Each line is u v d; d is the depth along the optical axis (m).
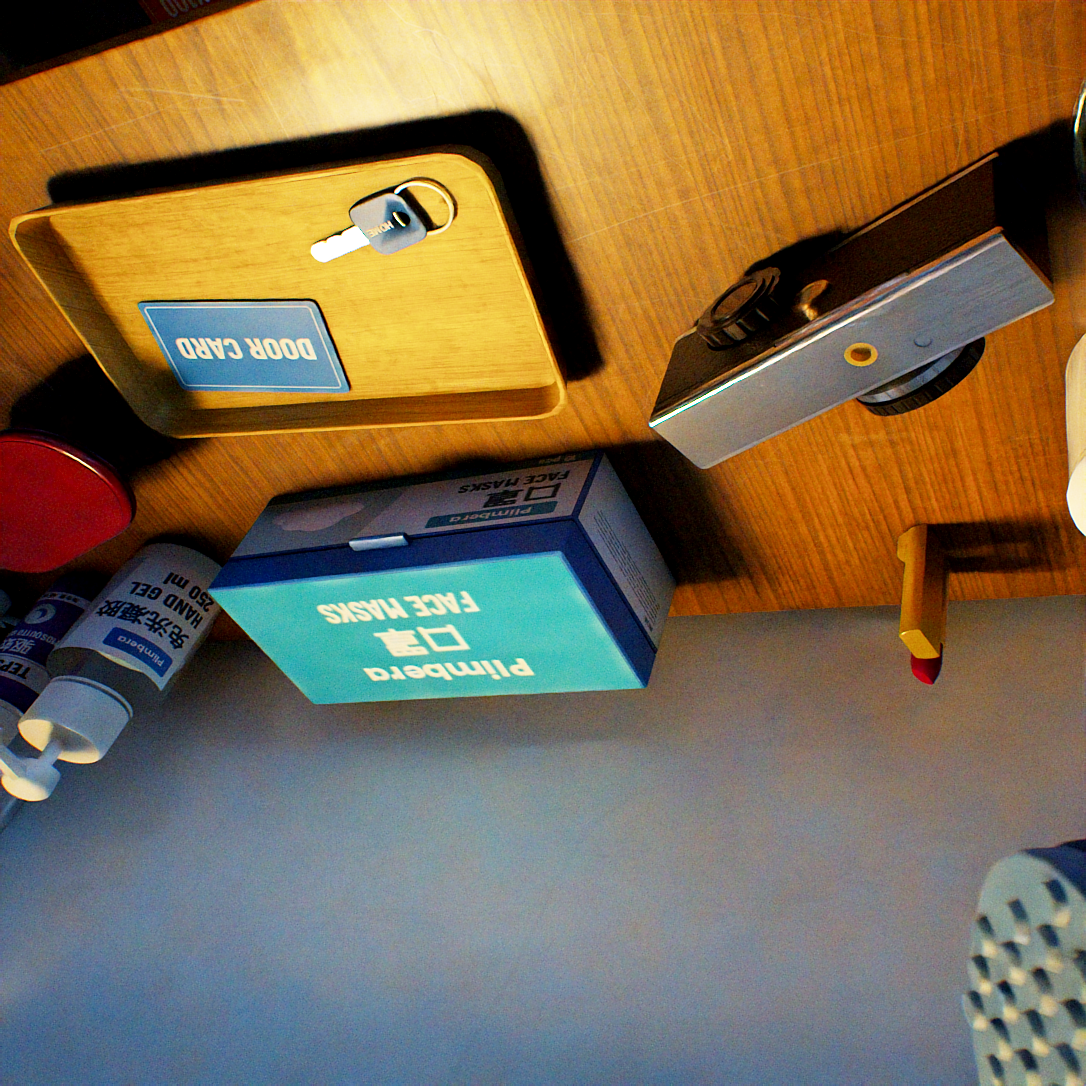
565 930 0.491
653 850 0.507
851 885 0.462
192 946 0.556
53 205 0.479
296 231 0.471
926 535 0.505
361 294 0.487
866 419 0.475
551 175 0.427
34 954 0.589
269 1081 0.484
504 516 0.508
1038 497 0.484
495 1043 0.461
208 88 0.435
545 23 0.385
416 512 0.539
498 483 0.532
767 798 0.508
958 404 0.459
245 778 0.639
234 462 0.594
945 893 0.446
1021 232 0.352
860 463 0.494
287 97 0.429
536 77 0.400
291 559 0.549
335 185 0.449
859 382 0.383
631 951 0.472
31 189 0.492
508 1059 0.454
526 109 0.410
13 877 0.641
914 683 0.530
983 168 0.374
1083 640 0.517
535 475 0.525
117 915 0.590
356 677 0.582
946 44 0.361
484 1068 0.455
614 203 0.429
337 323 0.502
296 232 0.471
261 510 0.619
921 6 0.354
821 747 0.520
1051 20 0.349
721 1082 0.419
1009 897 0.077
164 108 0.446
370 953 0.517
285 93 0.428
